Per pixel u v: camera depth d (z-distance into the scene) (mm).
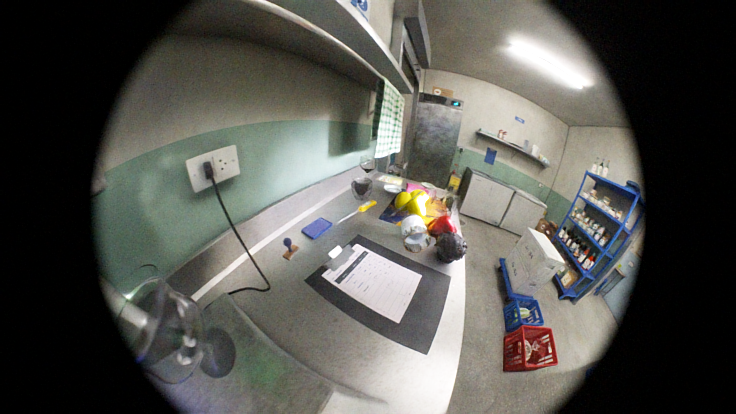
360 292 297
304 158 474
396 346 193
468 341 654
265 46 149
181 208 138
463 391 311
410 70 1167
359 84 566
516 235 1942
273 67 209
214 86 115
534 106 1114
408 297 290
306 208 536
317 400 58
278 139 347
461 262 389
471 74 1481
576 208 683
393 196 752
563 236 942
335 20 118
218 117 162
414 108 1638
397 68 358
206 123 142
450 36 753
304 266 340
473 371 423
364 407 68
